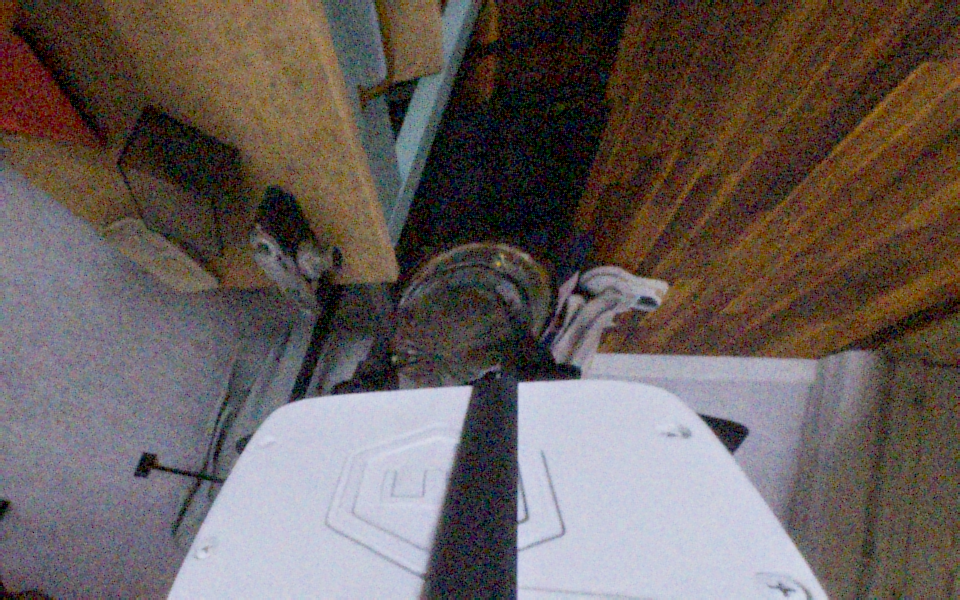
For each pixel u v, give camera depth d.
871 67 0.570
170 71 0.248
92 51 0.244
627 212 0.899
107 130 0.303
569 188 0.482
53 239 0.429
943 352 1.192
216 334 0.696
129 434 0.584
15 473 0.455
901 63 0.560
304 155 0.292
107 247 0.484
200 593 0.053
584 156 0.488
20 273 0.409
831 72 0.584
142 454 0.613
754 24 0.548
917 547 1.172
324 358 0.698
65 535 0.532
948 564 1.142
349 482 0.062
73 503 0.530
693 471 0.052
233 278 0.500
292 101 0.252
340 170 0.300
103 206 0.400
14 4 0.166
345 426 0.076
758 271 1.004
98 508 0.568
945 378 1.248
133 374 0.563
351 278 0.449
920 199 0.747
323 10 0.212
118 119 0.291
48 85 0.262
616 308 1.015
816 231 0.857
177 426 0.668
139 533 0.652
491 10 0.586
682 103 0.661
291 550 0.054
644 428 0.059
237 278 0.499
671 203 0.856
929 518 1.179
